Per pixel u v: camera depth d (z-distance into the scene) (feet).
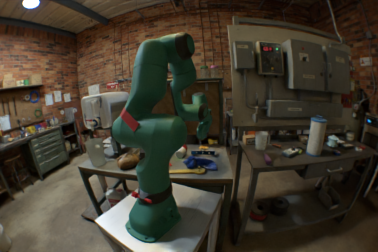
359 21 2.471
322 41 2.564
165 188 1.476
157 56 1.275
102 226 1.394
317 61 2.447
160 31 9.385
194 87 3.850
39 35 6.453
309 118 3.290
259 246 2.999
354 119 4.033
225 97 9.889
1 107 4.557
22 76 5.945
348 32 3.691
